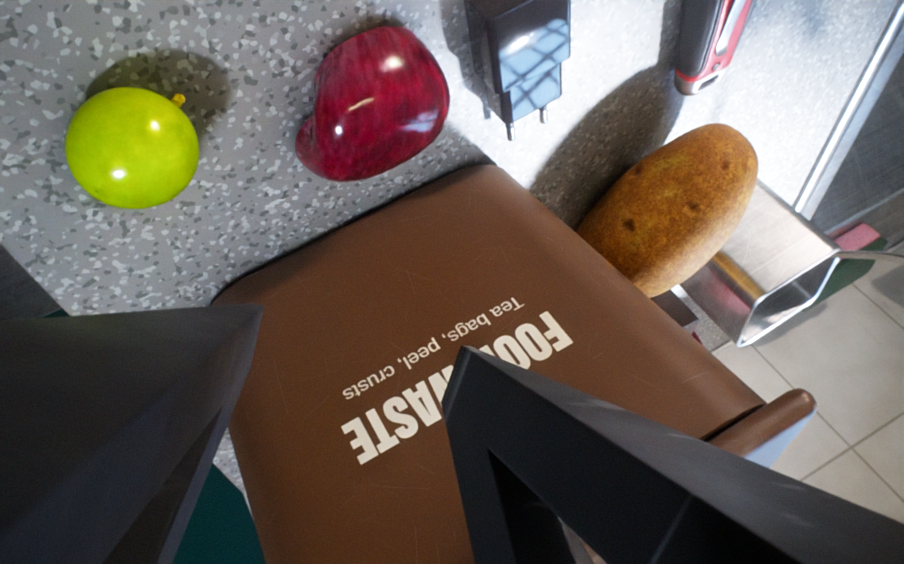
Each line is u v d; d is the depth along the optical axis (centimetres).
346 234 30.7
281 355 27.4
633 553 5.5
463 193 31.1
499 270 28.2
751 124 43.7
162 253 27.4
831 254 43.3
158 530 6.3
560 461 6.7
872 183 68.7
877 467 67.5
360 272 29.3
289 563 22.9
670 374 24.2
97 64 20.9
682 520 5.0
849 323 76.7
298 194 28.8
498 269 28.2
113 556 6.0
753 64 38.8
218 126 24.5
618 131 37.0
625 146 38.4
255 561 87.1
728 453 6.4
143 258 27.1
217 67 22.9
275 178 27.6
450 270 28.6
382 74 23.5
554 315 26.5
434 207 30.9
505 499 7.8
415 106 24.4
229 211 27.6
